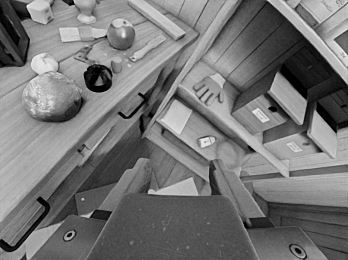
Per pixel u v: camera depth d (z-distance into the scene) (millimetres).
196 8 511
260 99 447
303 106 406
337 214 857
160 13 493
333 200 846
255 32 468
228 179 86
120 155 1068
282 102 381
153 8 492
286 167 591
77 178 721
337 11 312
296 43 421
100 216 58
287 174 574
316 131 399
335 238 790
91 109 267
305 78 418
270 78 447
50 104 196
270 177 663
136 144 1154
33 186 182
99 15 392
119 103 312
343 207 834
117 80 318
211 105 549
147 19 476
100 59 324
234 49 557
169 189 429
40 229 268
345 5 295
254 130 553
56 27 313
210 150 876
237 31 499
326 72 370
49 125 224
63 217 760
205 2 479
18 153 189
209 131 937
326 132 415
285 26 405
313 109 425
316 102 434
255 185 1293
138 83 339
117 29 297
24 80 235
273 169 976
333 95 398
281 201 1255
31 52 261
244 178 828
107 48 347
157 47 423
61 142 222
